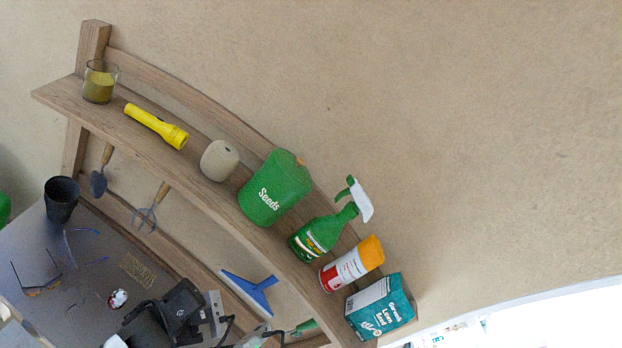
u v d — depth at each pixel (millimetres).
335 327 394
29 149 1210
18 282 950
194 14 385
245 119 488
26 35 730
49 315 909
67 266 988
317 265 456
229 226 478
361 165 306
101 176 913
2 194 1111
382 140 226
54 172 1204
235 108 489
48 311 914
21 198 1621
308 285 432
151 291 968
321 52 236
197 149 562
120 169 912
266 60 351
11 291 935
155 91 611
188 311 387
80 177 1050
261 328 380
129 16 489
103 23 526
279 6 234
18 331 877
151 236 986
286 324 753
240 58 393
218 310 445
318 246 401
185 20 411
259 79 395
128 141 547
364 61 166
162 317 397
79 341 878
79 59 623
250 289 714
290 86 349
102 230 1062
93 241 1038
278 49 311
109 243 1040
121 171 915
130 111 570
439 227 158
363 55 159
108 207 1056
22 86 934
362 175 316
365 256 306
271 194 411
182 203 813
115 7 489
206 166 506
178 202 823
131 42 545
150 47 524
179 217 862
